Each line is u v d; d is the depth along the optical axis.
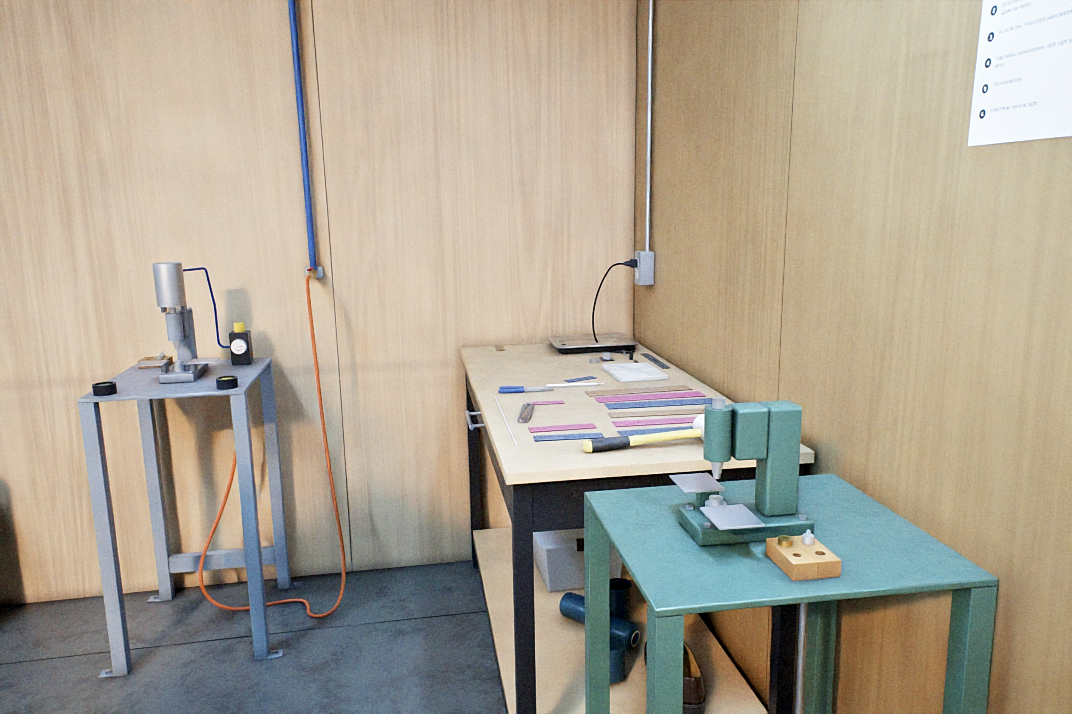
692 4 2.299
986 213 1.182
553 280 2.970
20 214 2.637
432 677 2.385
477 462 2.984
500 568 2.718
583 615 2.317
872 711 1.552
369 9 2.684
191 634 2.653
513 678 2.101
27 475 2.802
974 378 1.222
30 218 2.644
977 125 1.192
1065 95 1.037
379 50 2.714
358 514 3.026
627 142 2.913
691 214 2.381
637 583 1.142
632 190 2.952
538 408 2.072
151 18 2.586
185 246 2.736
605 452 1.708
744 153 1.994
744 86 1.977
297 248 2.797
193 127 2.668
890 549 1.230
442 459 3.037
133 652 2.558
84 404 2.261
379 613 2.755
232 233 2.753
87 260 2.696
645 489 1.490
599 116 2.878
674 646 1.075
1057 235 1.059
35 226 2.651
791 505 1.285
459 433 3.028
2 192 2.616
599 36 2.823
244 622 2.718
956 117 1.236
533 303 2.975
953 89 1.240
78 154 2.629
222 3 2.610
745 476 1.701
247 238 2.764
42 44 2.552
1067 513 1.066
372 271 2.855
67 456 2.811
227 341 2.821
